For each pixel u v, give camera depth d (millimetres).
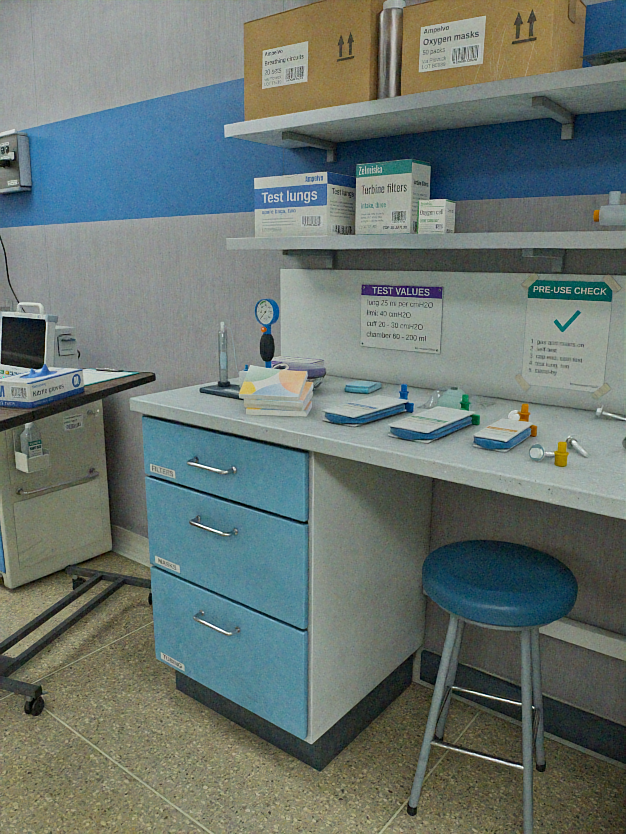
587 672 1704
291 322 2102
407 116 1534
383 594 1741
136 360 2632
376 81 1543
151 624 2314
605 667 1672
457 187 1693
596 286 1521
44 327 2532
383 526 1687
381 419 1479
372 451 1258
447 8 1380
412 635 1921
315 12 1574
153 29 2258
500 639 1846
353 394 1755
